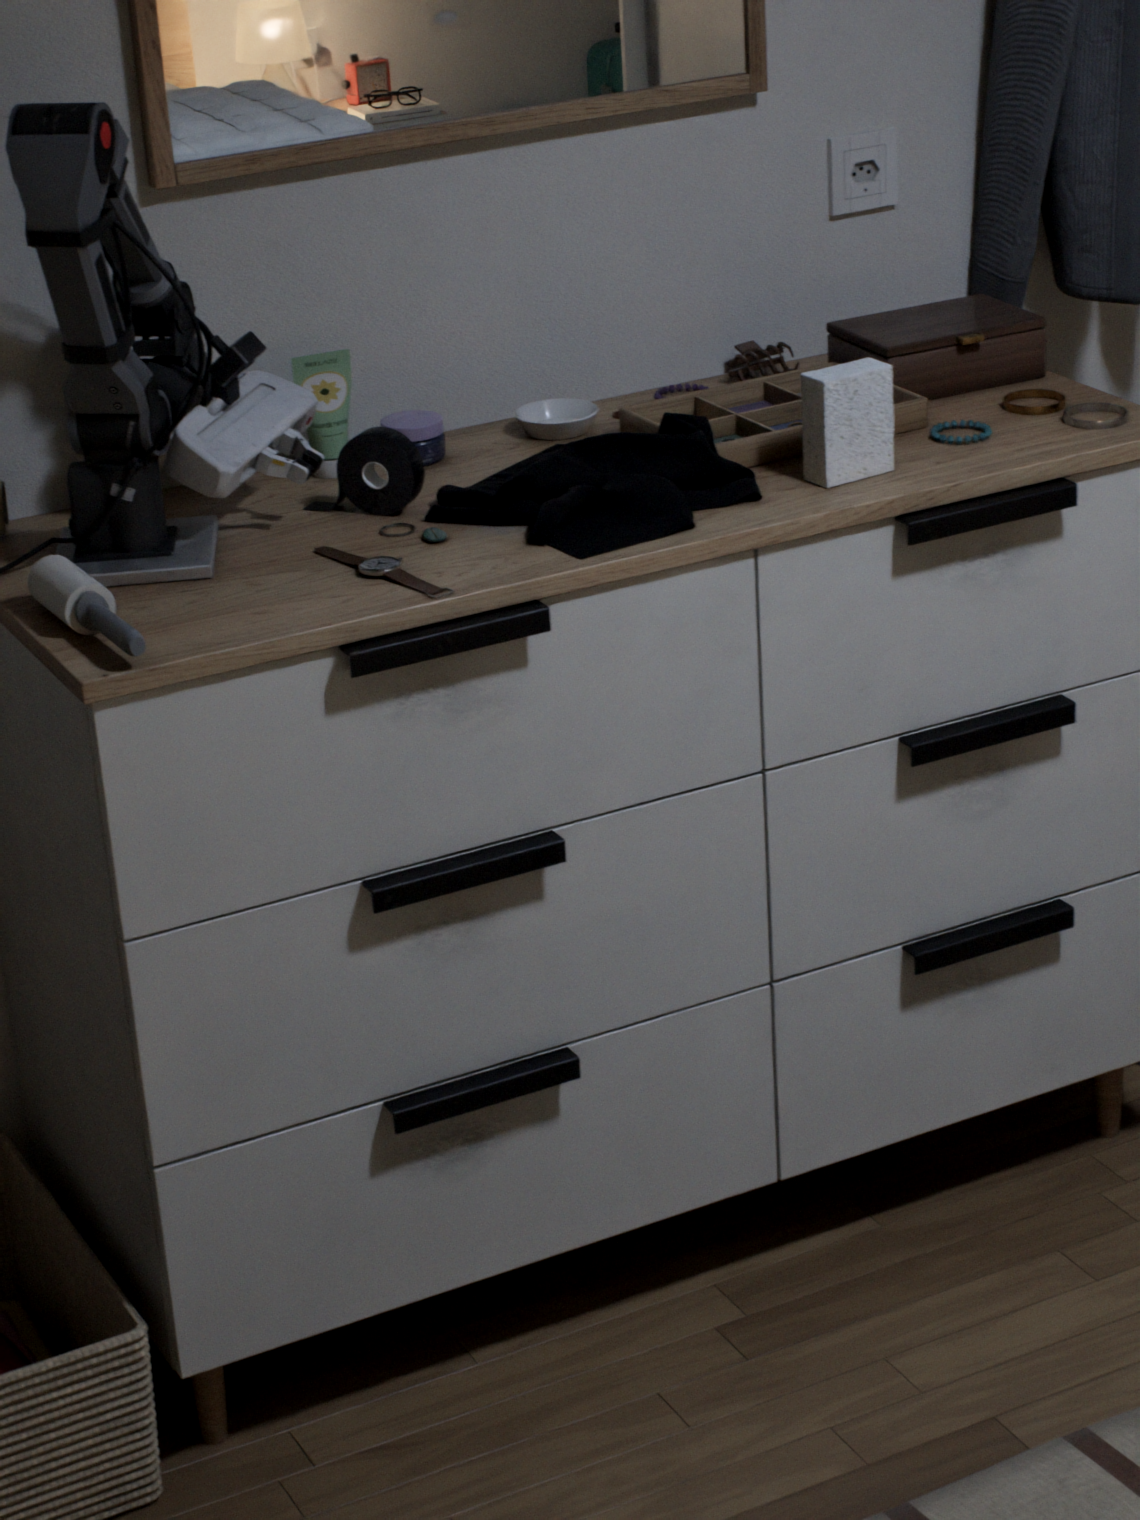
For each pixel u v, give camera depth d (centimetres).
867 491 290.3
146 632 266.1
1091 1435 287.0
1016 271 334.8
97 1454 281.9
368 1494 286.5
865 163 331.1
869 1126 314.8
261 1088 278.4
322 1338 311.3
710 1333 307.8
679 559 279.5
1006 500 292.7
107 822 262.2
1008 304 325.6
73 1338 304.0
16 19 282.8
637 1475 286.7
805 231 330.5
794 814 296.6
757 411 308.3
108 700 258.2
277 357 306.4
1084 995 322.8
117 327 271.8
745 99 321.6
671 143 319.3
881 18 326.1
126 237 276.9
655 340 326.3
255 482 305.1
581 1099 296.1
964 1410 293.0
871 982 308.4
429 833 277.7
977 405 314.5
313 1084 280.9
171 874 266.6
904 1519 277.0
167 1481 290.3
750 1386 298.9
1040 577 301.1
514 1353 306.7
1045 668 305.3
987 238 336.5
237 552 285.0
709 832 292.5
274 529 290.7
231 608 270.6
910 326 319.7
